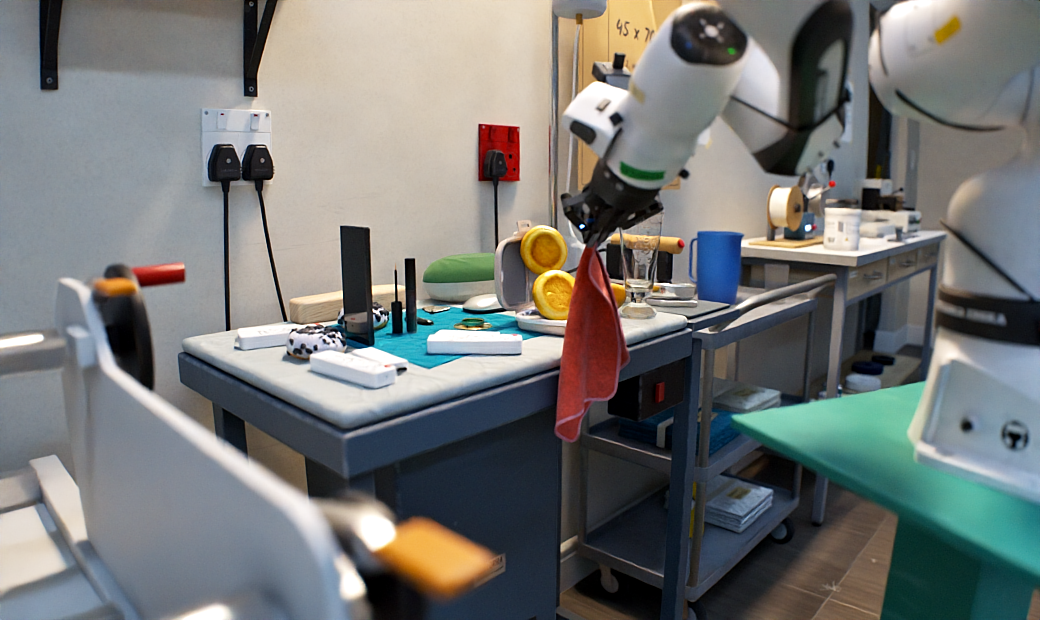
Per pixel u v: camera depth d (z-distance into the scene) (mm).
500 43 1457
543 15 1545
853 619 1658
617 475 2002
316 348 834
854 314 3635
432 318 1112
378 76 1239
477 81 1422
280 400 759
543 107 1583
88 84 869
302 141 1142
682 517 1323
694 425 1307
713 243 1880
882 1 3581
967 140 4269
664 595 1373
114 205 922
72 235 882
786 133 584
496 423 818
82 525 675
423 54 1309
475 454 1012
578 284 875
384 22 1231
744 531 1883
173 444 378
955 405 525
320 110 1160
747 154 2405
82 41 853
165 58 947
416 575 241
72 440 620
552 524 1173
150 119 944
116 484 504
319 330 888
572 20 1622
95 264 911
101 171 901
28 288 844
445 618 1002
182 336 1024
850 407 677
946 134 4358
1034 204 476
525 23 1505
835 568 1909
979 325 510
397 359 809
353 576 325
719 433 1668
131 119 923
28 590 587
